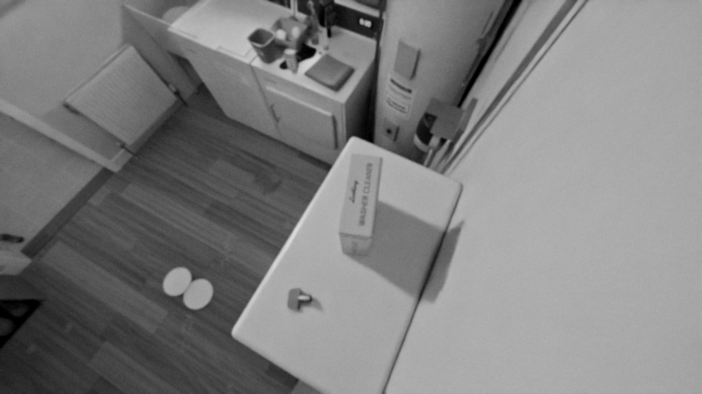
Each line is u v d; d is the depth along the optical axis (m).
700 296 0.079
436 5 0.962
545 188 0.193
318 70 1.558
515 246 0.196
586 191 0.149
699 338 0.074
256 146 2.458
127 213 2.198
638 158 0.124
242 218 2.194
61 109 1.821
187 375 1.776
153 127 2.464
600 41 0.218
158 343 1.845
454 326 0.233
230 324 1.895
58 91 1.767
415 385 0.256
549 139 0.224
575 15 0.310
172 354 1.821
